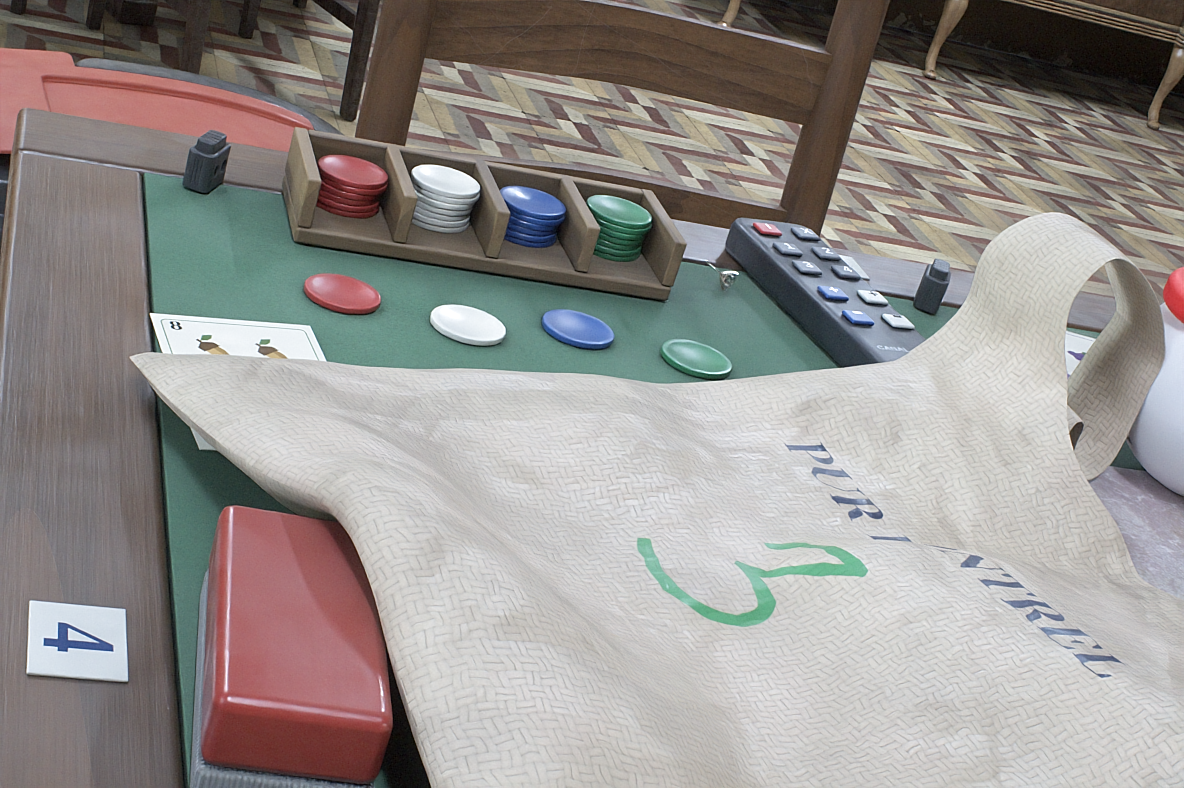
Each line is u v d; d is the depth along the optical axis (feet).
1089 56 17.809
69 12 10.721
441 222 2.566
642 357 2.458
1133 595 2.180
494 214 2.527
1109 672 1.830
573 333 2.440
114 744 1.461
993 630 1.875
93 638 1.568
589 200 2.681
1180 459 2.441
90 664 1.536
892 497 2.259
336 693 1.423
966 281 3.130
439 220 2.567
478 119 11.061
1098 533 2.269
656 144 11.630
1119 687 1.808
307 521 1.635
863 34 4.238
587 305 2.565
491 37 4.004
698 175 11.300
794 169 4.379
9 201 2.347
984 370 2.452
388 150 2.605
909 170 12.787
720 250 2.915
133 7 10.753
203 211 2.479
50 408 1.898
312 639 1.478
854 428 2.339
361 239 2.484
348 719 1.407
